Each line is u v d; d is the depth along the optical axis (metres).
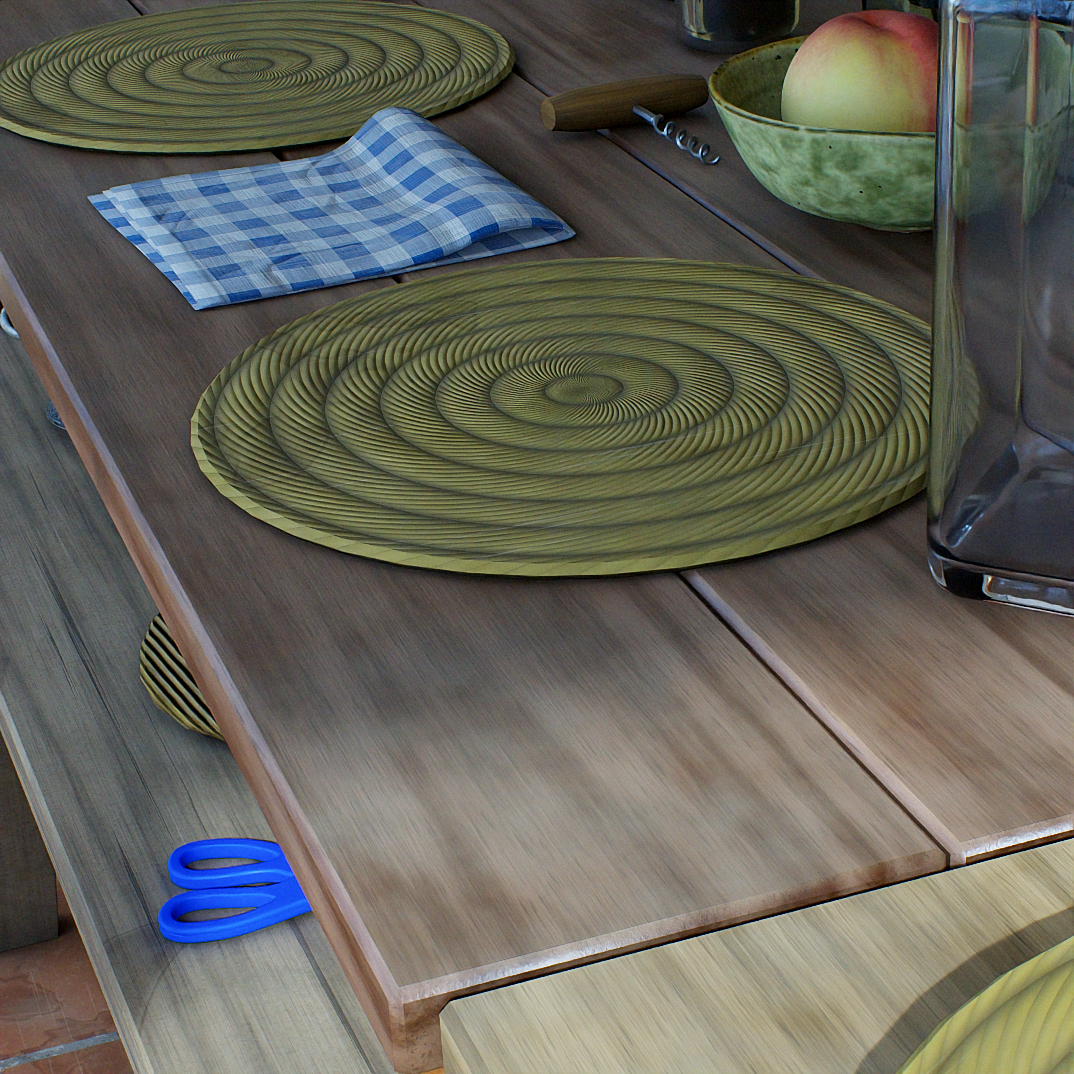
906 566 0.813
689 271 1.055
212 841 1.219
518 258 1.098
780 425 0.905
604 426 0.912
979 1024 0.557
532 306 1.027
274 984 1.126
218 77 1.367
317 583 0.822
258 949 1.151
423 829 0.685
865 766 0.709
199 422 0.933
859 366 0.952
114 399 0.973
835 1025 0.598
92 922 1.178
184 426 0.946
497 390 0.948
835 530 0.832
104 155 1.266
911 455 0.877
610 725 0.730
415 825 0.687
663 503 0.851
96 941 1.166
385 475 0.882
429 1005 0.622
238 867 1.197
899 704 0.733
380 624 0.794
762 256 1.085
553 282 1.051
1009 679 0.743
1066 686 0.738
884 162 1.034
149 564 0.865
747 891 0.650
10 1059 1.818
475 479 0.876
